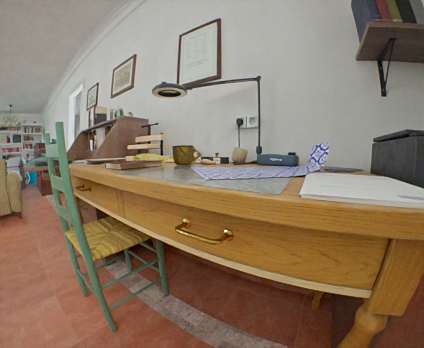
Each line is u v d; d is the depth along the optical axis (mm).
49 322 486
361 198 152
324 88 696
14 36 1172
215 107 1016
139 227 414
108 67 1703
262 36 807
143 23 1321
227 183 277
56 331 457
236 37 885
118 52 1572
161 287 914
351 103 642
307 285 215
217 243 251
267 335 592
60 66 2342
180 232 282
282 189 231
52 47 1743
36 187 3343
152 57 1273
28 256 908
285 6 706
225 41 925
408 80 474
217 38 928
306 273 215
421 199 125
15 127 4071
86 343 458
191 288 926
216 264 1123
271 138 866
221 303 811
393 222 126
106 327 571
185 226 321
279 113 829
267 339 571
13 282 615
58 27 1397
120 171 451
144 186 317
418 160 249
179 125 1176
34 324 437
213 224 291
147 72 1317
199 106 1074
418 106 469
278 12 733
